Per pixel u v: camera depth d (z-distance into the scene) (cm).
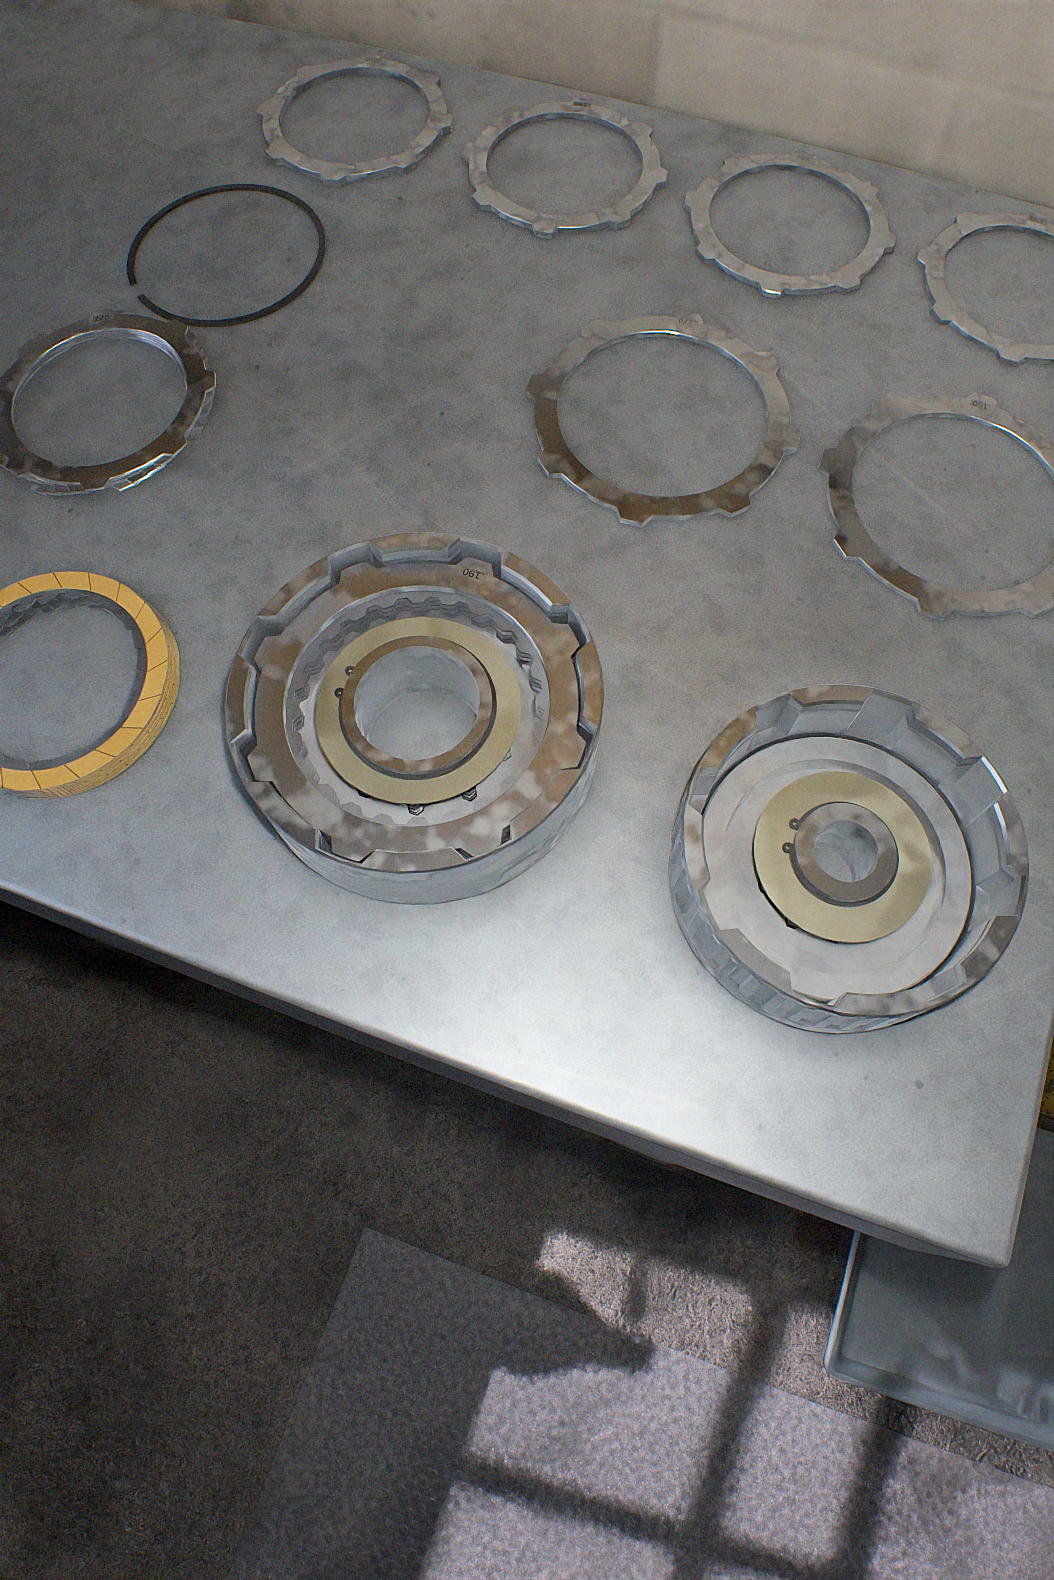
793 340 58.8
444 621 47.2
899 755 46.6
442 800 46.4
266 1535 110.6
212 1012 133.6
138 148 65.8
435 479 55.2
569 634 46.1
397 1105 129.0
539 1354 117.4
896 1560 108.8
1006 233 62.2
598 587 52.6
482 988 45.0
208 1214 124.3
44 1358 118.1
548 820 42.3
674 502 54.0
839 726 46.2
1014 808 42.0
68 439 56.6
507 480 55.1
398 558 47.3
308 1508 111.5
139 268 61.6
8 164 65.6
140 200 63.9
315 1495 112.0
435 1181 125.6
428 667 48.1
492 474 55.3
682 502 54.0
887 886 42.7
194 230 62.7
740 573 52.8
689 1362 117.4
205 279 61.1
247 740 44.2
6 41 70.8
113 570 53.3
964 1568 108.3
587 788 46.5
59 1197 125.0
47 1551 110.4
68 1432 115.1
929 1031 44.1
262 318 59.8
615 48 65.4
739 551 53.3
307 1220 124.0
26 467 54.7
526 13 65.3
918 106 61.8
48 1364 117.9
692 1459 113.1
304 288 60.5
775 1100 43.1
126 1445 114.7
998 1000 44.5
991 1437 114.1
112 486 55.3
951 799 45.7
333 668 46.4
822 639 51.3
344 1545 110.1
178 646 51.5
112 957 136.4
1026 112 59.7
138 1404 116.3
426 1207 124.5
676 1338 118.7
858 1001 39.2
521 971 45.2
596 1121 43.2
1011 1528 109.7
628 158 64.8
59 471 54.6
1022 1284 120.0
